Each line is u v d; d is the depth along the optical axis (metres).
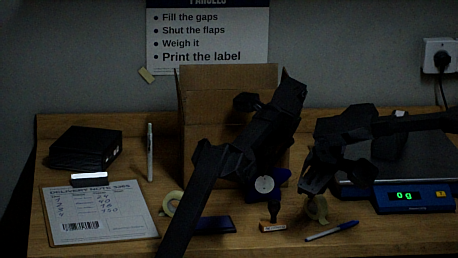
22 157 2.811
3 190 2.835
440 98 2.899
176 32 2.743
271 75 2.616
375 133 2.076
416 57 2.851
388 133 2.064
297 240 2.293
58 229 2.303
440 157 2.583
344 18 2.790
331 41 2.807
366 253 2.294
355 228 2.352
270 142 2.327
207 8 2.732
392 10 2.799
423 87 2.883
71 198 2.447
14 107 2.763
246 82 2.613
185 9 2.726
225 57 2.782
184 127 2.455
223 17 2.745
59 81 2.754
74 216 2.363
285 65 2.814
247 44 2.777
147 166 2.633
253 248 2.258
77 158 2.576
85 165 2.581
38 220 2.352
